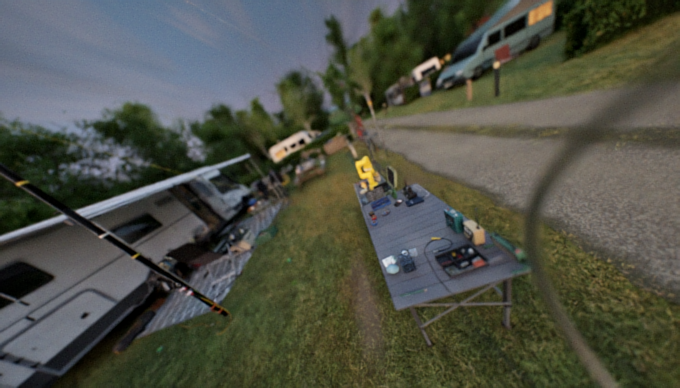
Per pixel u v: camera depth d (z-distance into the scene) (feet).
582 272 3.483
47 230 8.851
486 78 24.840
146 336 9.239
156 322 10.003
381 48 38.124
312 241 9.428
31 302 7.812
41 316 7.882
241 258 12.003
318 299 5.989
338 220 10.055
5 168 4.156
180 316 9.317
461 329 3.617
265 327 6.052
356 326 4.657
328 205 12.737
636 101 0.474
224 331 6.702
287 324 5.721
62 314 8.351
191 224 15.996
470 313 3.773
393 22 34.772
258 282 8.552
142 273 11.563
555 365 2.732
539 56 20.920
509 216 5.265
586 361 1.035
